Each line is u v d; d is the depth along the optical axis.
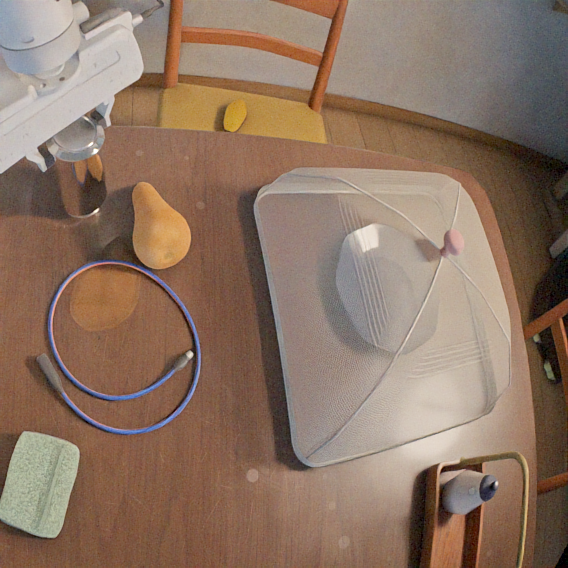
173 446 0.498
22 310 0.565
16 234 0.608
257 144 0.670
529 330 0.775
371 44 1.416
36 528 0.441
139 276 0.583
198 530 0.458
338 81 1.605
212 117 1.050
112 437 0.503
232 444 0.497
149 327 0.556
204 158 0.658
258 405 0.515
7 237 0.606
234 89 1.711
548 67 1.177
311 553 0.438
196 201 0.627
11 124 0.447
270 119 1.052
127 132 0.677
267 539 0.449
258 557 0.441
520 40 1.141
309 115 1.070
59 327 0.556
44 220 0.616
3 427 0.506
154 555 0.447
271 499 0.469
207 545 0.450
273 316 0.559
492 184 1.596
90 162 0.517
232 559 0.442
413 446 0.482
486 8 1.097
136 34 1.532
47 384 0.528
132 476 0.485
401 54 1.418
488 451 0.465
